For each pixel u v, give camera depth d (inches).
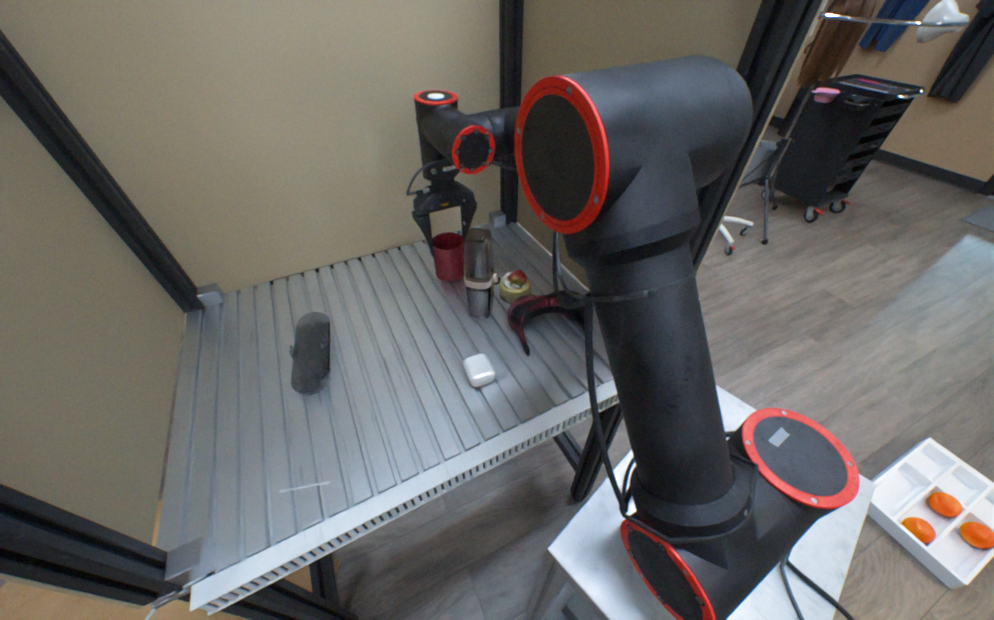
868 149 97.33
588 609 36.12
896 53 128.49
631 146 9.91
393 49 29.74
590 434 40.80
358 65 29.31
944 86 117.65
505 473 55.35
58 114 23.20
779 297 84.33
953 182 125.60
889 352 72.69
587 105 9.47
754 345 73.85
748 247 98.83
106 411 20.49
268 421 25.69
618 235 11.03
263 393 27.88
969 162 121.25
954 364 70.61
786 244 99.95
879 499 52.68
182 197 29.27
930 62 122.26
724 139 11.70
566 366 29.84
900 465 54.34
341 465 23.97
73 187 24.54
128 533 19.04
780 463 16.14
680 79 10.82
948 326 77.91
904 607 44.13
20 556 13.37
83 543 14.75
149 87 24.72
